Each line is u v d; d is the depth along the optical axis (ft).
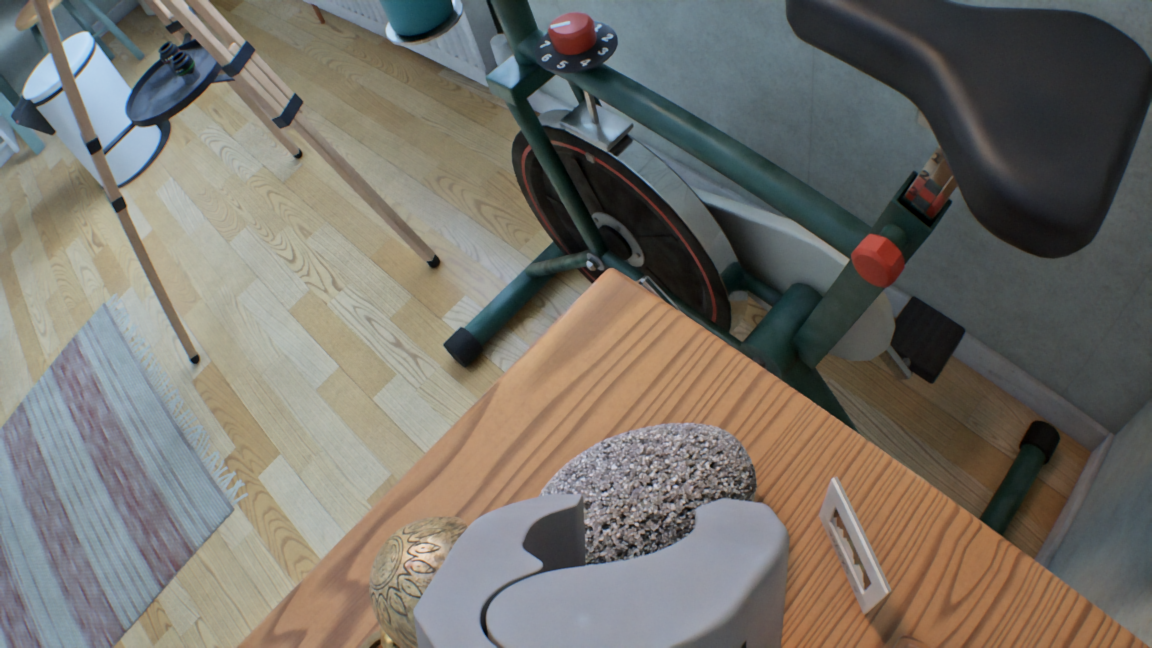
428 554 0.919
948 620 0.907
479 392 4.308
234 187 5.768
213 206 5.711
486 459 1.182
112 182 3.624
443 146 5.430
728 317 3.168
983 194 1.221
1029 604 0.885
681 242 2.976
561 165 3.094
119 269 5.625
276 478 4.277
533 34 2.688
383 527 1.154
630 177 2.878
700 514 0.660
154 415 4.708
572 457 1.155
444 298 4.701
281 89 3.668
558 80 4.908
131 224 3.917
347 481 4.177
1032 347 3.283
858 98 3.058
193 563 4.080
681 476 0.939
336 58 6.407
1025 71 1.267
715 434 0.990
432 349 4.523
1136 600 1.588
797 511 1.040
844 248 2.199
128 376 4.952
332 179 5.517
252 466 4.354
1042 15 1.345
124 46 7.986
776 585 0.545
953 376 3.763
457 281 4.749
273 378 4.663
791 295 2.990
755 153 2.340
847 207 3.699
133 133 6.015
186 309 5.172
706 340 1.212
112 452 4.627
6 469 4.784
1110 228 2.406
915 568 0.957
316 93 6.180
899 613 0.931
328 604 1.102
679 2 3.437
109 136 5.792
